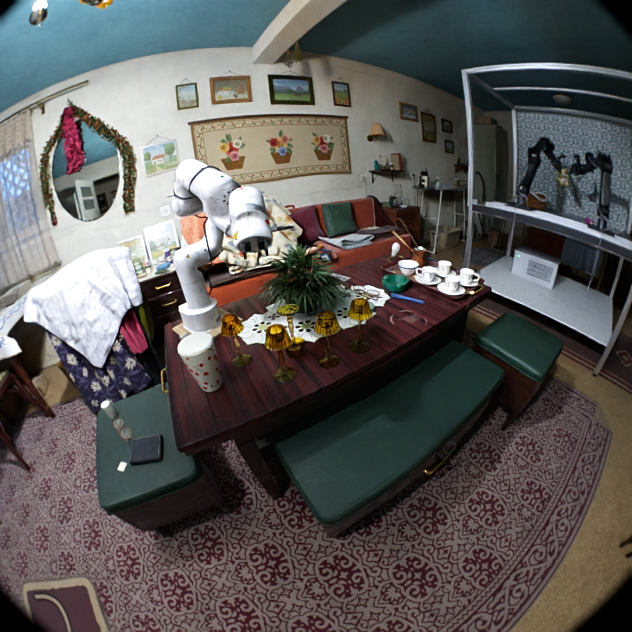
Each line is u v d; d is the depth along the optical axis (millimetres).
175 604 381
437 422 627
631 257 607
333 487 510
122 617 251
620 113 902
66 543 439
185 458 594
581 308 1231
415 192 3089
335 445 614
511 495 623
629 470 368
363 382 729
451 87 2418
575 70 452
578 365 1068
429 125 2766
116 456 565
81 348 958
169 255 1812
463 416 627
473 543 517
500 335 902
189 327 829
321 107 2074
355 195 2665
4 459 664
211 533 674
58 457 844
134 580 421
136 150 1504
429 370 809
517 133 1625
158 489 502
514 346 828
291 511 768
